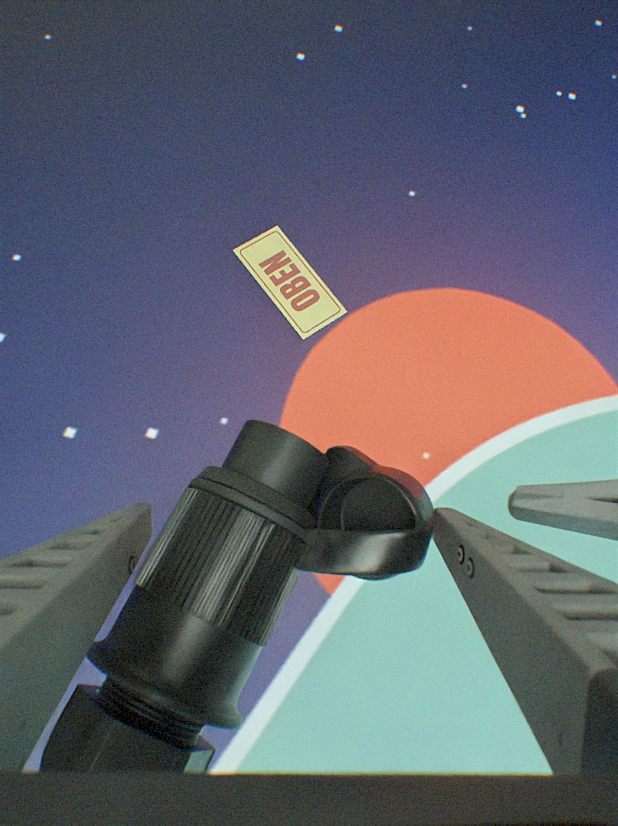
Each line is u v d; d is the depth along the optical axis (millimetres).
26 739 74
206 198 331
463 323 328
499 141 372
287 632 267
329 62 374
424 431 306
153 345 300
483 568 103
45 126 331
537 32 407
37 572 92
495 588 97
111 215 320
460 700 268
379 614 275
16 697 71
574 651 70
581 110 390
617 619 84
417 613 277
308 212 337
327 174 347
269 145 348
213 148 342
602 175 375
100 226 317
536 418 316
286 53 371
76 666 91
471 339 326
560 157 375
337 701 261
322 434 298
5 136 326
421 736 261
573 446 314
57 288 303
